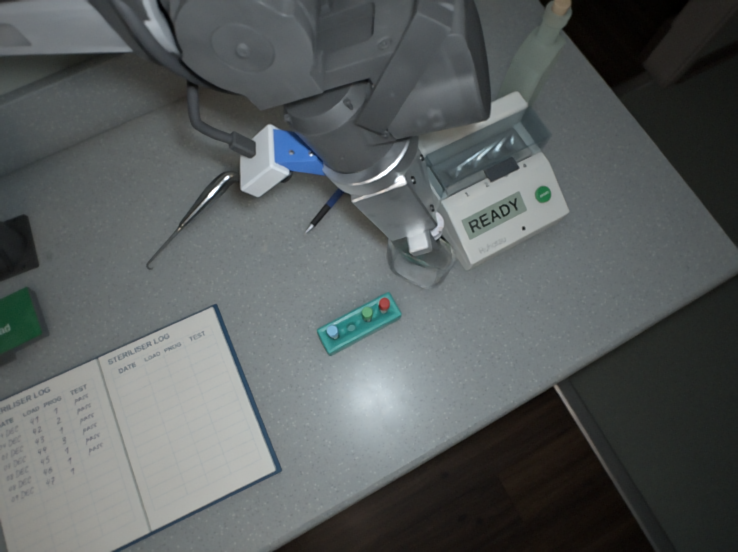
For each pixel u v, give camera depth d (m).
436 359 0.534
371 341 0.539
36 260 0.558
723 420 1.387
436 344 0.539
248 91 0.202
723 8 1.388
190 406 0.509
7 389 0.518
